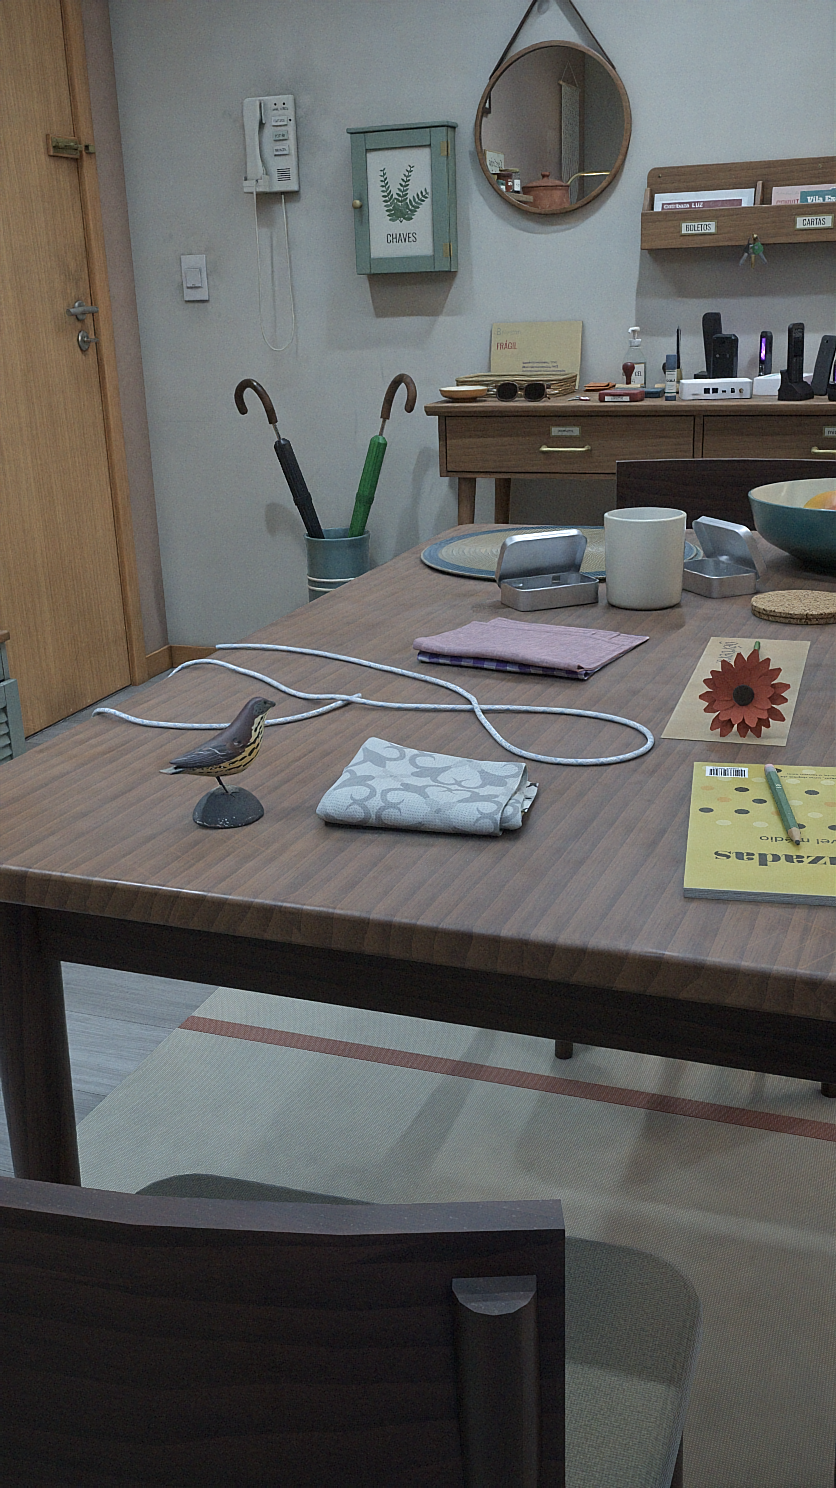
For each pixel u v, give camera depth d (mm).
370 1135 1820
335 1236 415
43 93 3355
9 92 3236
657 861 795
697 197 3199
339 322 3616
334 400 3688
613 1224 1632
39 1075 937
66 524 3585
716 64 3115
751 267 3132
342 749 1006
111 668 3837
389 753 912
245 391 3772
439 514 3683
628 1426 764
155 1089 1943
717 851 790
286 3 3411
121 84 3626
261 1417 441
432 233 3393
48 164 3395
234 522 3908
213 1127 1850
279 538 3874
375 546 3777
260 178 3512
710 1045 760
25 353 3370
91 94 3534
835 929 705
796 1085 1894
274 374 3726
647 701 1091
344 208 3518
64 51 3419
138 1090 1942
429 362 3564
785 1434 1329
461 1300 412
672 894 752
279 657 1261
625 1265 888
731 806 856
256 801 884
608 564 1391
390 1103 1889
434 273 3488
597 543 1688
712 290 3266
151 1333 436
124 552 3823
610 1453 747
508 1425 424
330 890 773
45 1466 467
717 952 686
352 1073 1964
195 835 858
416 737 1026
